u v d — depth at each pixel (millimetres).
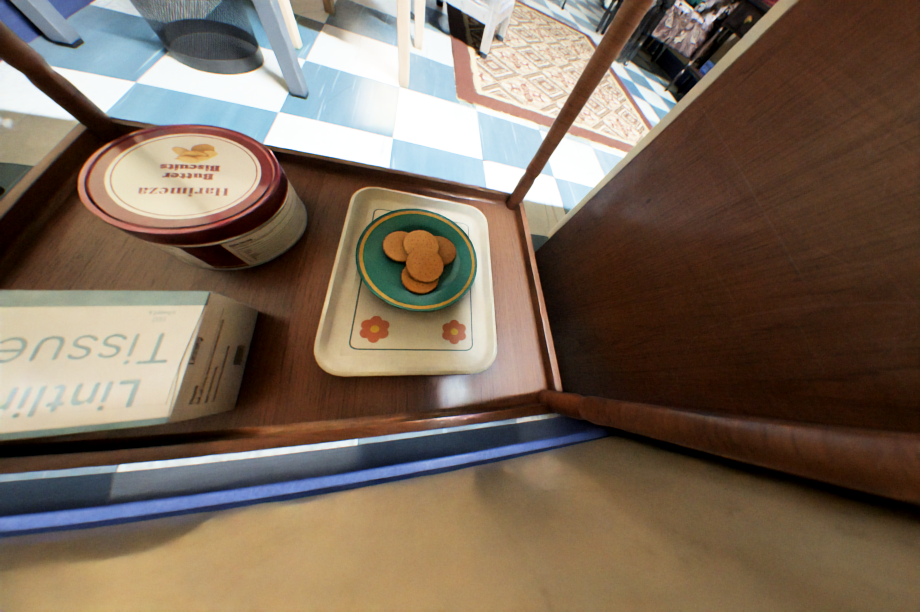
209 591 111
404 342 271
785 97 173
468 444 296
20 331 138
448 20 1019
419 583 114
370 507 183
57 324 145
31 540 144
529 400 291
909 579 89
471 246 339
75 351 143
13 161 322
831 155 152
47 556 130
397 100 664
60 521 161
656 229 273
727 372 204
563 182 750
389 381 253
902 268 126
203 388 172
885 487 74
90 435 171
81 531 155
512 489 200
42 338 140
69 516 163
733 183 205
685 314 240
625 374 306
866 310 138
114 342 151
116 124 255
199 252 211
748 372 191
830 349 151
